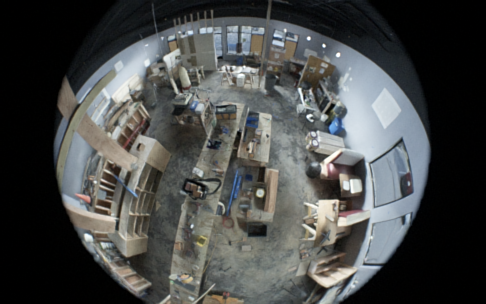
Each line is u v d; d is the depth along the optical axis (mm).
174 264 964
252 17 4128
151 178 2309
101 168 1660
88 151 2123
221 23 4659
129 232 1202
